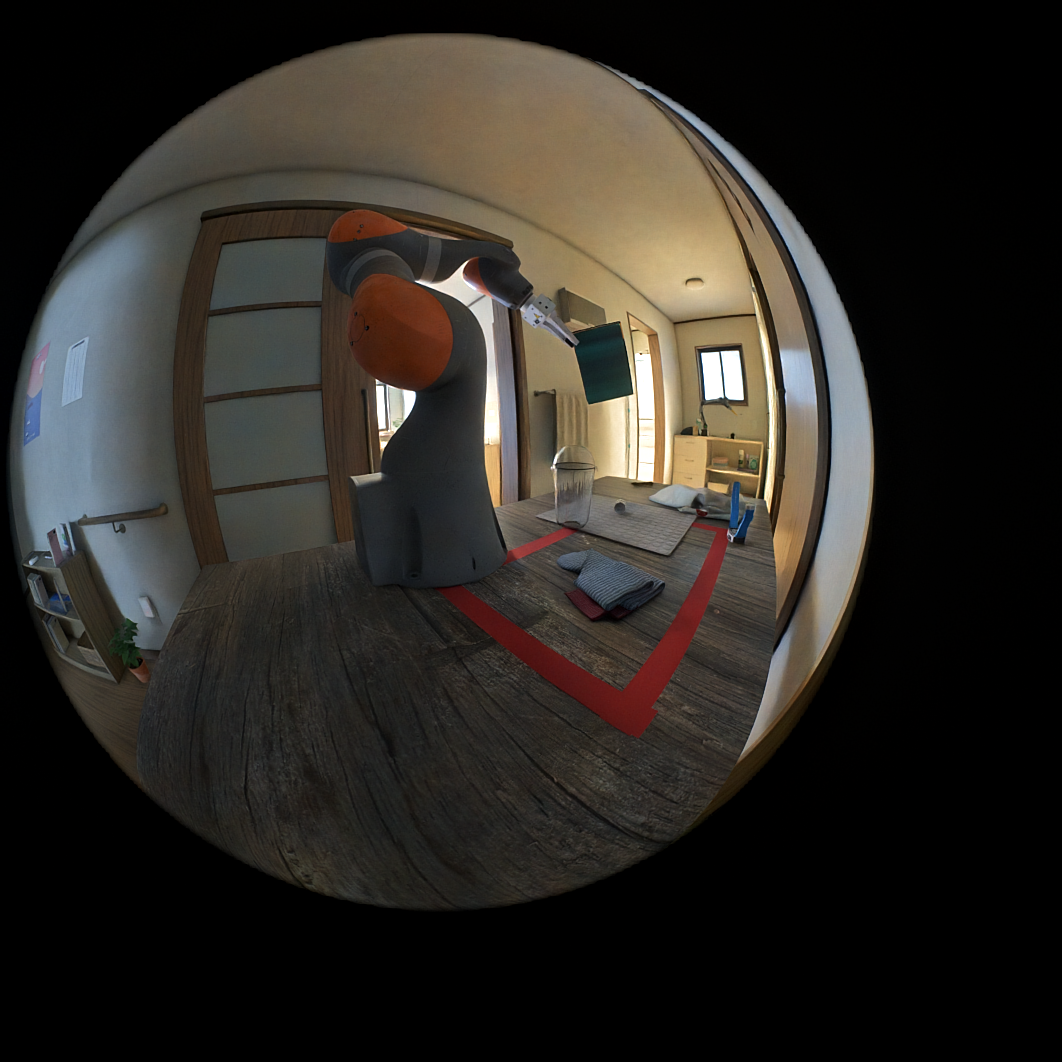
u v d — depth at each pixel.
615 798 0.064
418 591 0.367
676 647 0.181
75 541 0.460
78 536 0.477
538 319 0.694
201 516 0.811
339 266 0.530
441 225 1.093
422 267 0.582
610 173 0.736
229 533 0.885
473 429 0.413
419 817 0.080
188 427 0.757
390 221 0.488
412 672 0.221
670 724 0.104
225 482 0.865
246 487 0.894
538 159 0.781
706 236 0.876
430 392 0.448
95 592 0.498
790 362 0.317
